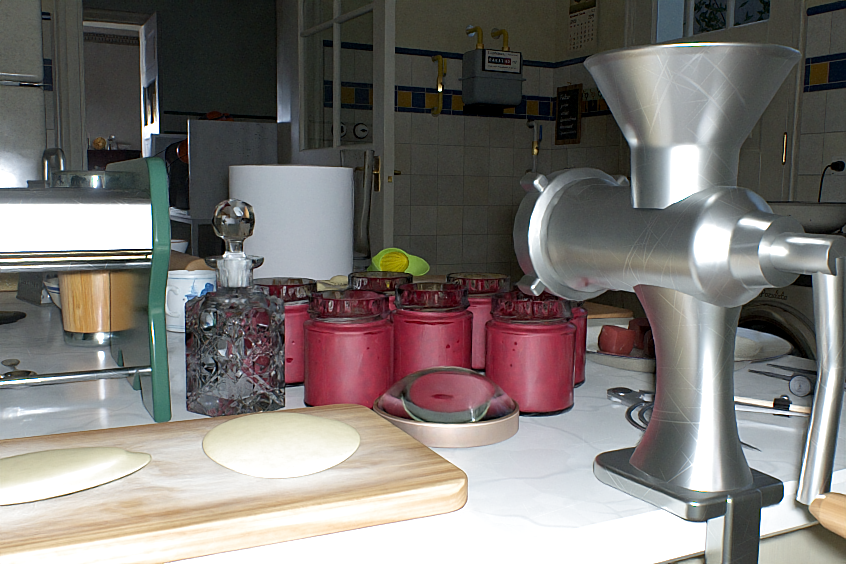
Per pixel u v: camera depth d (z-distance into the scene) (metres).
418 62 3.985
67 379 0.641
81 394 0.639
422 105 4.020
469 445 0.517
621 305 3.963
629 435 0.550
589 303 1.044
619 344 0.794
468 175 4.181
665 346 0.441
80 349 0.813
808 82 2.996
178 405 0.610
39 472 0.387
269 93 7.856
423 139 4.042
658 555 0.417
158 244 0.536
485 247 4.273
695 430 0.425
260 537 0.370
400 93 3.959
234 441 0.450
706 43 0.383
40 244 0.503
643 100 0.413
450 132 4.107
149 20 6.898
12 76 2.610
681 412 0.432
